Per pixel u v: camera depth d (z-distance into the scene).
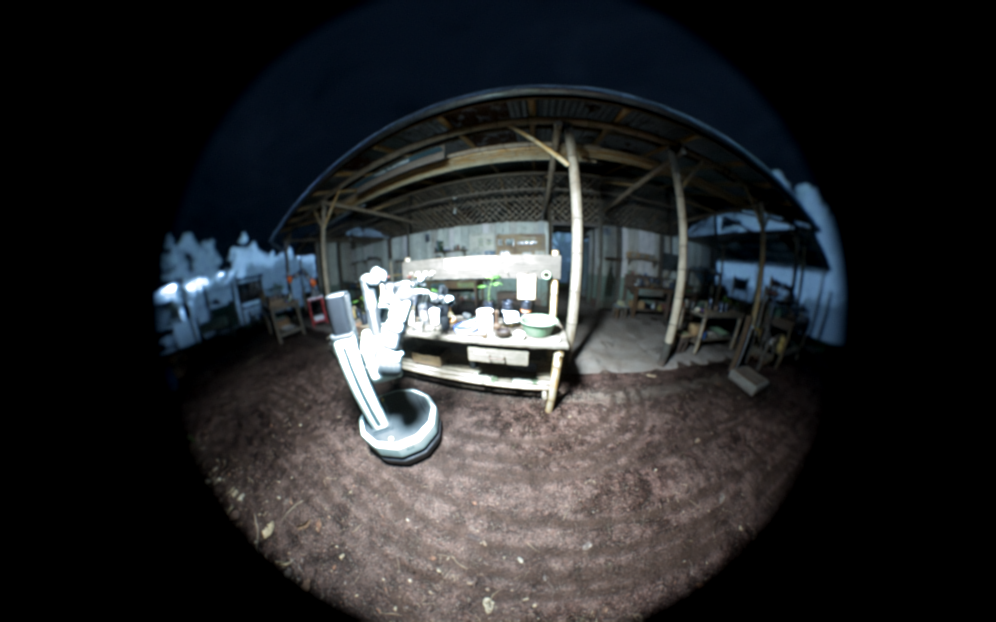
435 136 1.276
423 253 4.544
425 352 1.542
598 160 2.442
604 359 1.829
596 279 4.009
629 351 1.935
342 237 4.836
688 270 3.071
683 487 0.296
